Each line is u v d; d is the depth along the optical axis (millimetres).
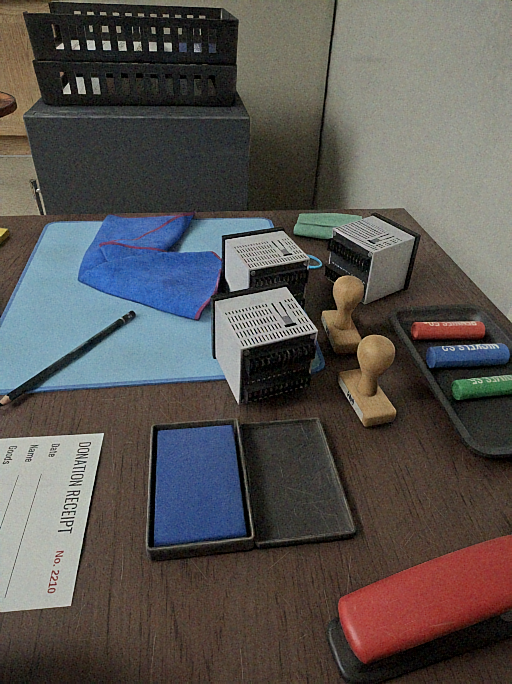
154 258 600
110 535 339
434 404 455
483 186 614
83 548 331
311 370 482
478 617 258
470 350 483
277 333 412
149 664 278
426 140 751
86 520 346
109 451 397
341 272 596
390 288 598
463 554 279
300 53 1180
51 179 820
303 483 376
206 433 398
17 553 325
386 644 252
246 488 355
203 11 967
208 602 306
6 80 2865
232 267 538
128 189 848
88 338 508
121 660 279
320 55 1189
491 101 589
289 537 340
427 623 255
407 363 501
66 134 781
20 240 682
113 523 346
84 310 548
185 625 295
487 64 593
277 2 1110
